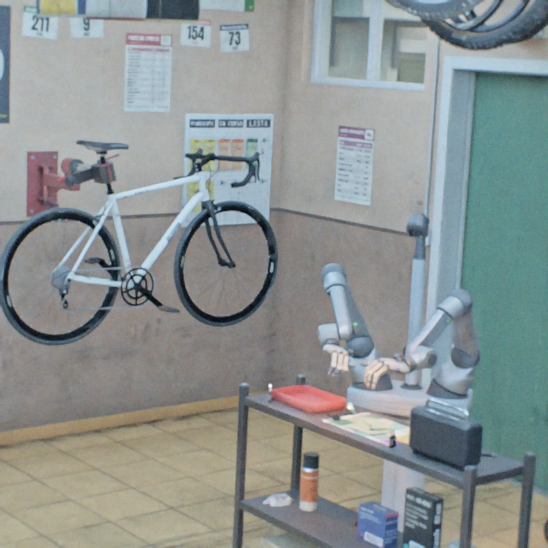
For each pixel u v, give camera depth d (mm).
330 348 4859
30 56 6887
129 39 7230
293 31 7835
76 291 7287
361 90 7418
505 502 6603
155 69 7363
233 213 7837
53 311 7219
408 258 7224
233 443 7370
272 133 7917
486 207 6973
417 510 4460
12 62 6830
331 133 7639
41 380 7243
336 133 7605
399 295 7299
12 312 6350
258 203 7939
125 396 7600
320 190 7749
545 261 6693
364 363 4764
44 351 7225
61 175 7112
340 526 4801
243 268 7973
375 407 5346
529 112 6704
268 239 7240
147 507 6302
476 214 7031
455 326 5127
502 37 4110
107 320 7441
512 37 4091
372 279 7459
